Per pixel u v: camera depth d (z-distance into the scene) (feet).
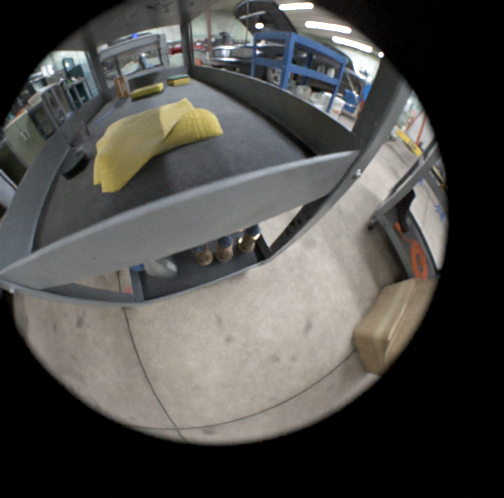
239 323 1.570
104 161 0.507
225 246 1.225
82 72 5.685
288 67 2.133
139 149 0.528
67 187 0.512
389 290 1.256
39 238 0.367
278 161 0.523
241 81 0.837
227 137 0.610
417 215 2.156
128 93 1.352
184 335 1.492
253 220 0.370
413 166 1.321
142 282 1.449
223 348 1.399
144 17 0.479
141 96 1.174
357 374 0.762
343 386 0.721
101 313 1.543
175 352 1.358
